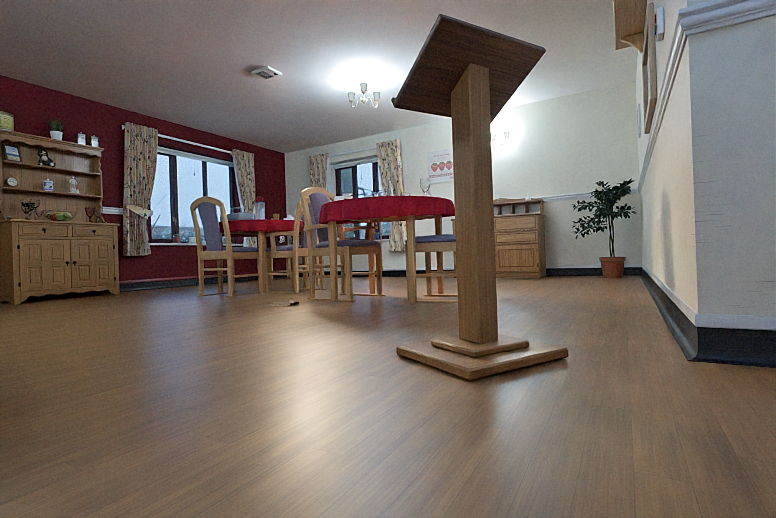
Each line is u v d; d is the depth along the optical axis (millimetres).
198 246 4173
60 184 4686
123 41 3727
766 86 1176
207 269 4148
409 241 2901
